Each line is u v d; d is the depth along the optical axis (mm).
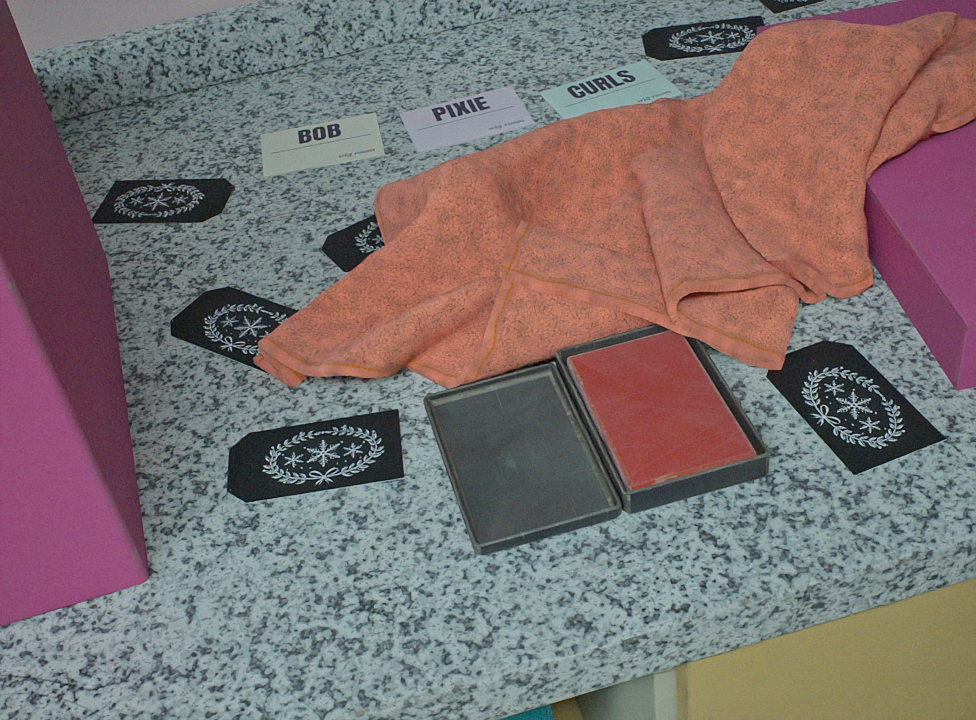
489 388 677
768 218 722
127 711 556
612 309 675
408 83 940
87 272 704
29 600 594
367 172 857
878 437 621
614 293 676
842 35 738
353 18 968
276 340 700
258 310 757
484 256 709
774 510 597
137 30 946
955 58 744
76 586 597
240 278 784
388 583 592
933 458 609
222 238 819
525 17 996
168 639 583
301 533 621
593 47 947
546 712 737
